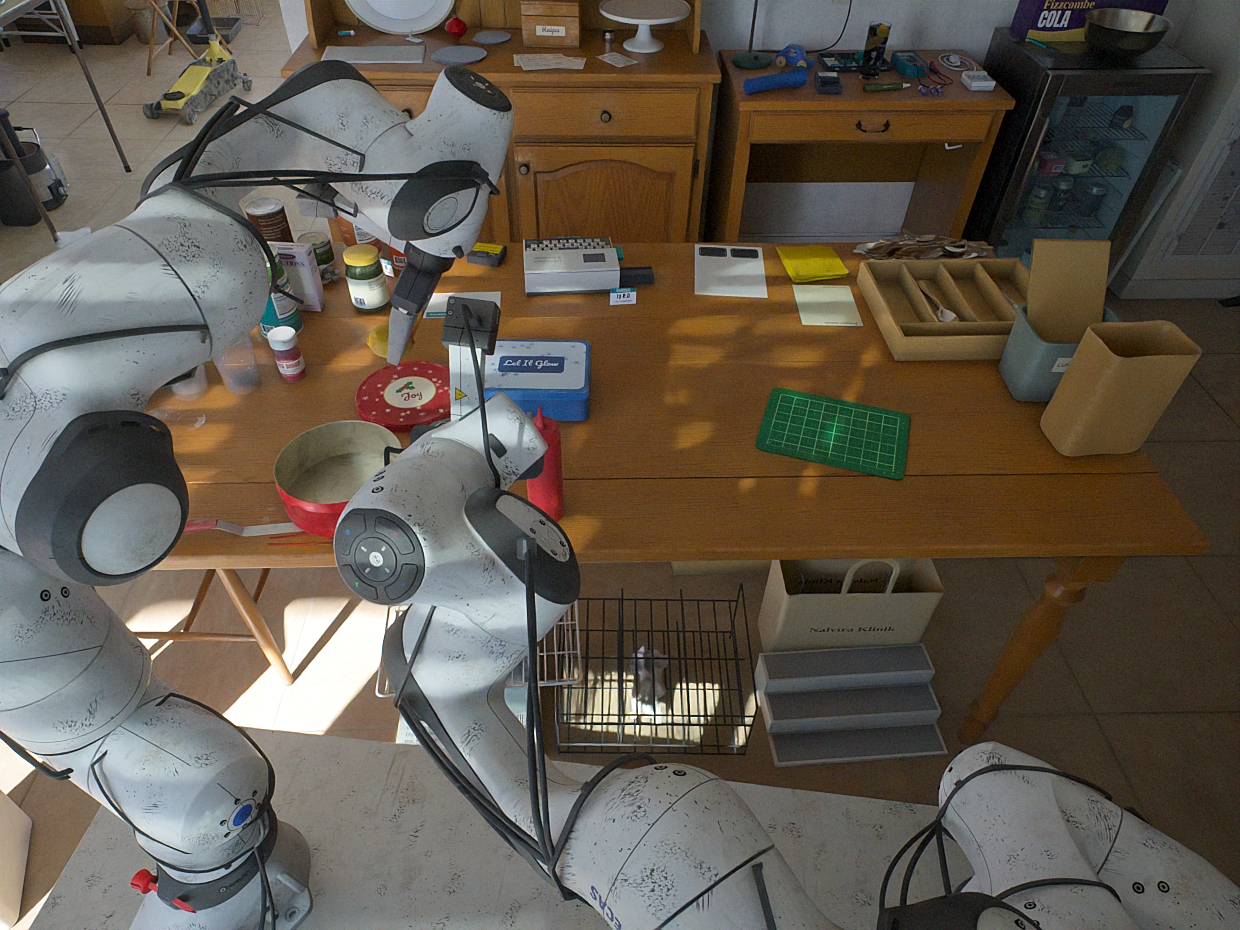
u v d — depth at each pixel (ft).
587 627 5.866
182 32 16.994
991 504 4.085
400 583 1.780
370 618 6.501
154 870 3.338
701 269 5.701
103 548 1.738
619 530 3.914
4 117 10.551
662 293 5.469
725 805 1.616
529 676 1.760
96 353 1.759
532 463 2.200
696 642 6.388
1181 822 5.450
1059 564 4.464
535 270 5.283
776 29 9.012
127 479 1.744
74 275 1.751
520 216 8.909
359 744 3.739
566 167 8.534
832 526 3.957
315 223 11.232
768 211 10.504
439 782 3.615
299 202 2.885
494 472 2.093
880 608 5.721
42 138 13.025
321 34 8.335
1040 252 4.563
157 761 2.340
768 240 10.760
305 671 6.144
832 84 8.172
